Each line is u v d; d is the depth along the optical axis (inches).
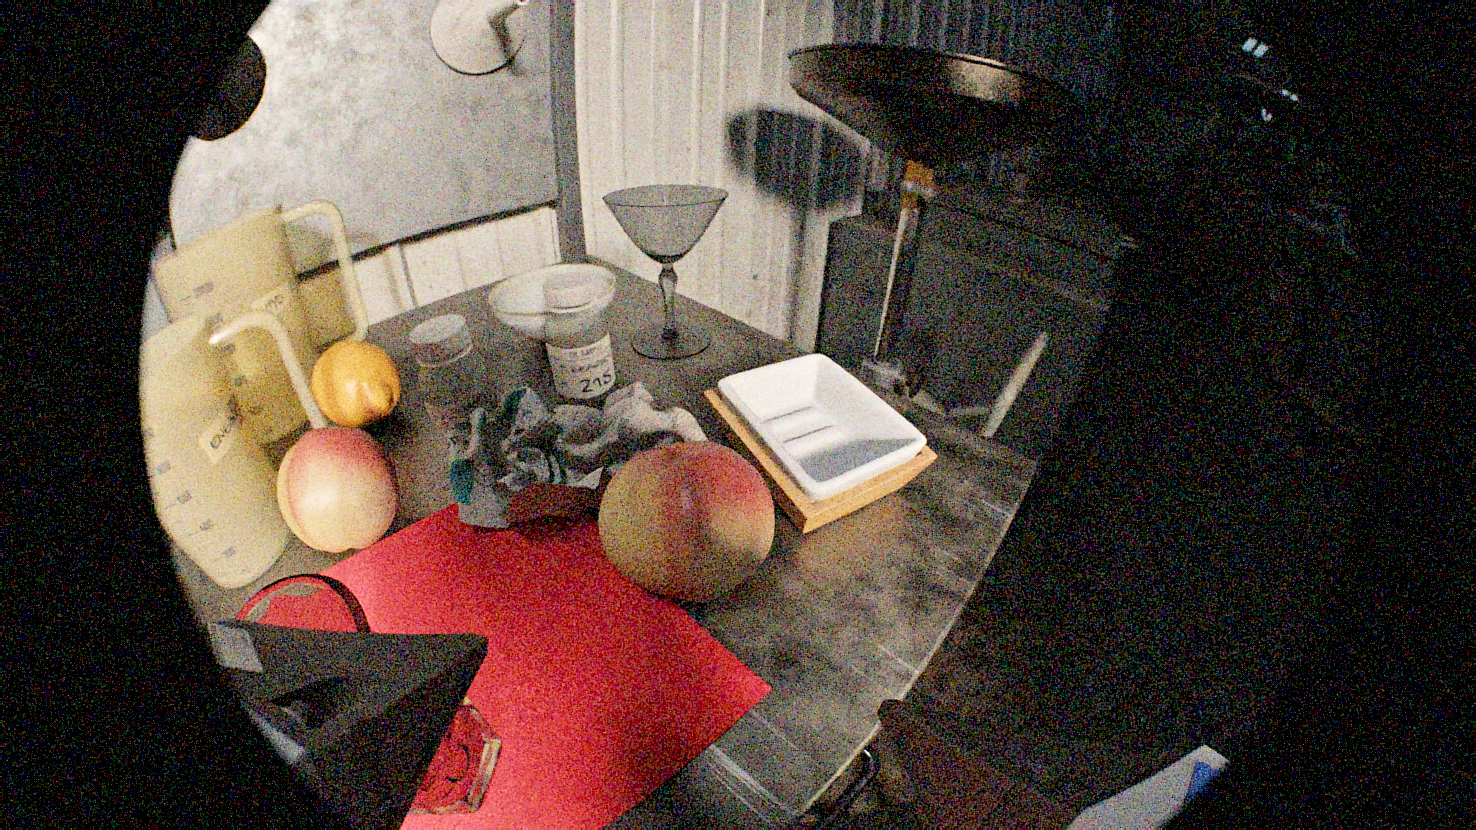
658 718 6.14
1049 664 35.40
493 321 18.28
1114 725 27.83
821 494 8.80
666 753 5.61
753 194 35.80
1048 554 47.81
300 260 13.58
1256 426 70.74
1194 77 333.54
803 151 38.90
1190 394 82.01
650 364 15.81
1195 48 249.64
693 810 4.89
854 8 34.58
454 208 18.60
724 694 6.62
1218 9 151.84
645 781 5.15
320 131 11.97
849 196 47.43
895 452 9.63
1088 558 46.61
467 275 22.50
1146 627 36.69
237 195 9.98
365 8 10.54
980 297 37.00
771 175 37.34
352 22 10.48
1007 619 40.72
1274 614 31.72
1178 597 39.10
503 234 23.15
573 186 22.43
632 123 25.93
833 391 12.36
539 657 6.79
